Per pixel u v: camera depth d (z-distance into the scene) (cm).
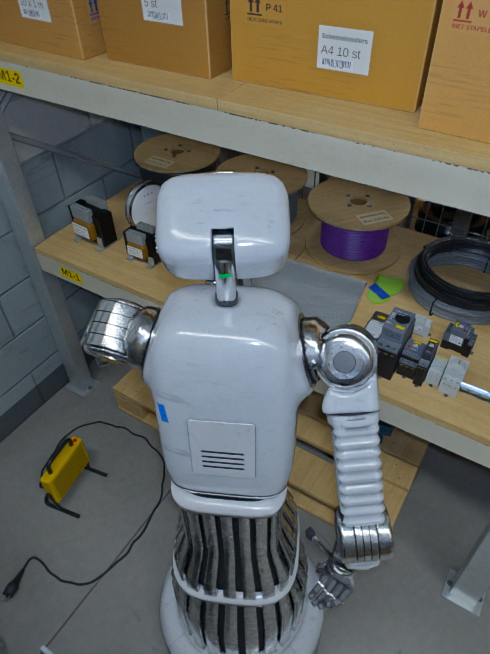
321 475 186.5
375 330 135.7
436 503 193.4
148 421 219.8
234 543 109.4
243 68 110.8
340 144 97.3
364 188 172.3
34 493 199.0
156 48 116.5
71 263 174.2
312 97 105.6
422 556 179.5
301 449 194.4
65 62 124.3
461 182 89.5
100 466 207.0
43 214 193.9
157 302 160.7
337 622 165.0
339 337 80.2
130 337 84.0
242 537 102.3
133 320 85.0
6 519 191.6
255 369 75.8
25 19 128.1
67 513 191.7
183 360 76.5
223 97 106.3
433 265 168.4
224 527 100.2
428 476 201.5
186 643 140.0
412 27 90.4
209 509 94.9
